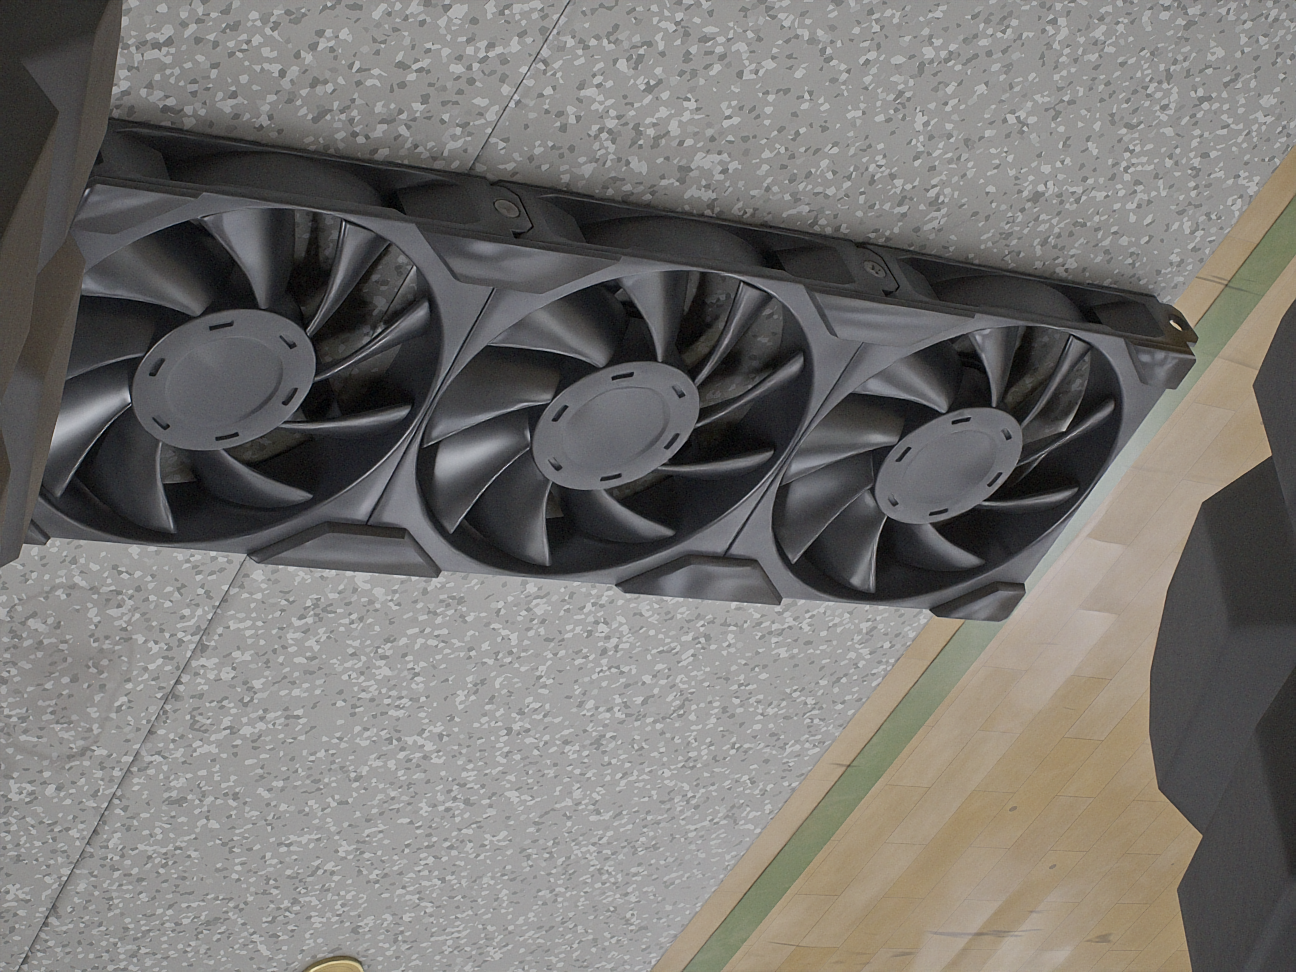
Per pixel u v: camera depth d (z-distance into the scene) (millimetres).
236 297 680
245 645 809
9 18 68
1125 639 2705
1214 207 818
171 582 777
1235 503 83
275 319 684
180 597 783
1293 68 784
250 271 670
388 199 697
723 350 754
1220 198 816
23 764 813
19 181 62
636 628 869
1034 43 741
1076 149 778
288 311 689
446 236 678
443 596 825
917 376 795
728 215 749
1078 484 862
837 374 774
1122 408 833
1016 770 2814
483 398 737
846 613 903
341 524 746
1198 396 2453
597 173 720
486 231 687
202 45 643
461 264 687
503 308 708
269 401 704
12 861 845
